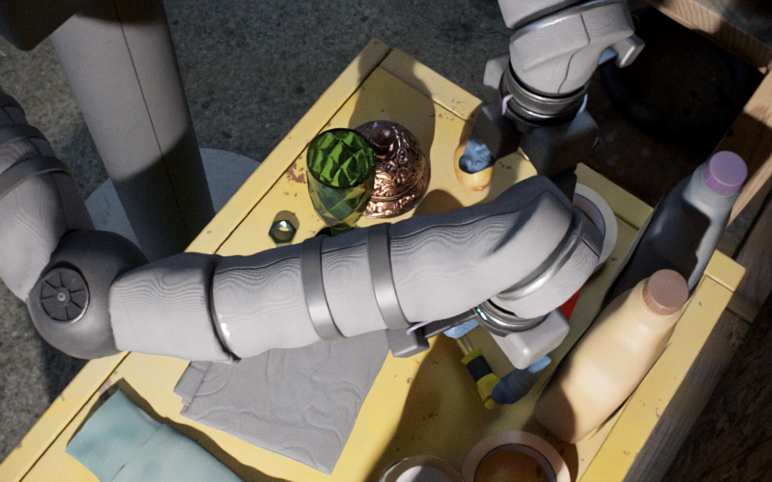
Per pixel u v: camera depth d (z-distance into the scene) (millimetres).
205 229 1033
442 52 2242
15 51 2198
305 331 684
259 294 680
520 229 634
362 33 2254
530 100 714
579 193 1037
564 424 900
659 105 1799
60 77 2173
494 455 943
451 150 1080
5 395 1871
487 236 649
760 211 1804
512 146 763
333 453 929
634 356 800
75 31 1117
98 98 1250
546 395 894
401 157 1006
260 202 1044
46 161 737
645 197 1731
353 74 1120
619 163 1744
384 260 662
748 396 1330
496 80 760
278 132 2137
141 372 962
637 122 1748
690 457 1445
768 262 1715
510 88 725
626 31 644
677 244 852
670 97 1808
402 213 1040
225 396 948
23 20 930
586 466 942
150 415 945
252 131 2135
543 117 725
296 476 927
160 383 958
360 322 678
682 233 851
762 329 1538
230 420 939
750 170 1433
